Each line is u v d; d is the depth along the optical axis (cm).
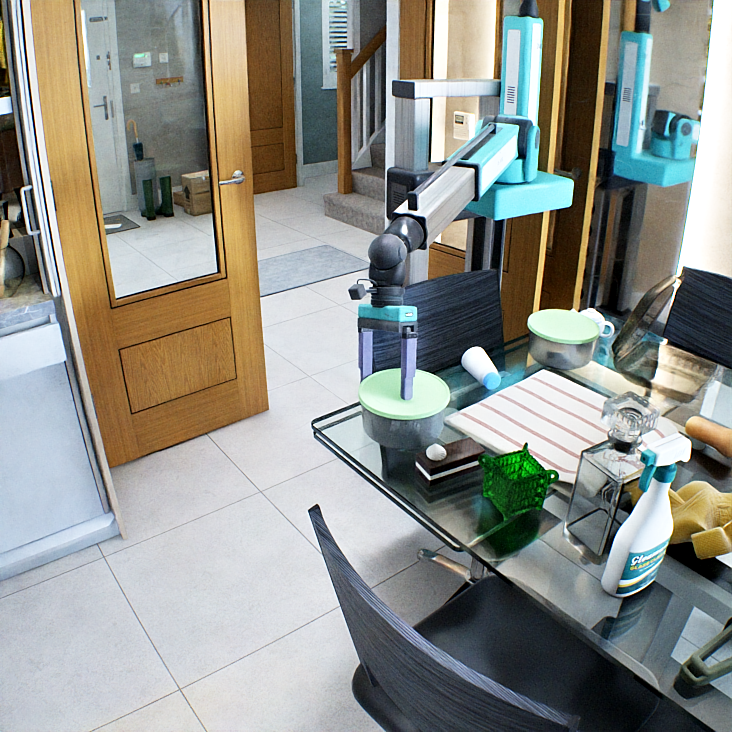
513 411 136.1
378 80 520.2
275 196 616.3
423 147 187.7
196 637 170.7
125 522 212.5
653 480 83.8
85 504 198.2
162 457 246.4
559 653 113.5
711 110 179.0
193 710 149.4
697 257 199.5
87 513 199.9
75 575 189.1
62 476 189.5
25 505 184.5
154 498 224.4
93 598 181.2
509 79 188.9
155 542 204.5
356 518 217.0
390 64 258.1
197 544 204.4
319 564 197.7
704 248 196.4
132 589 185.5
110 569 192.6
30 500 185.1
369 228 504.9
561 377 148.7
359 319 130.2
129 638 168.8
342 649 168.5
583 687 106.2
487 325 178.2
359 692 108.0
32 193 152.5
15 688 149.4
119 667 159.5
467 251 229.7
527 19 176.0
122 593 183.8
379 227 494.3
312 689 156.6
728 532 97.7
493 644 116.3
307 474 238.4
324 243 481.9
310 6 613.5
